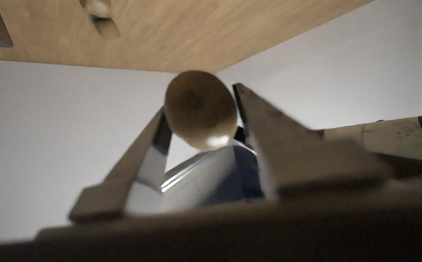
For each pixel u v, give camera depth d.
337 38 0.631
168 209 0.855
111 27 0.314
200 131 0.057
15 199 0.371
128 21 0.345
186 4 0.335
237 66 0.962
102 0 0.247
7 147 0.368
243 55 0.821
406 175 0.063
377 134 0.181
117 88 0.586
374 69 0.588
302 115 0.798
